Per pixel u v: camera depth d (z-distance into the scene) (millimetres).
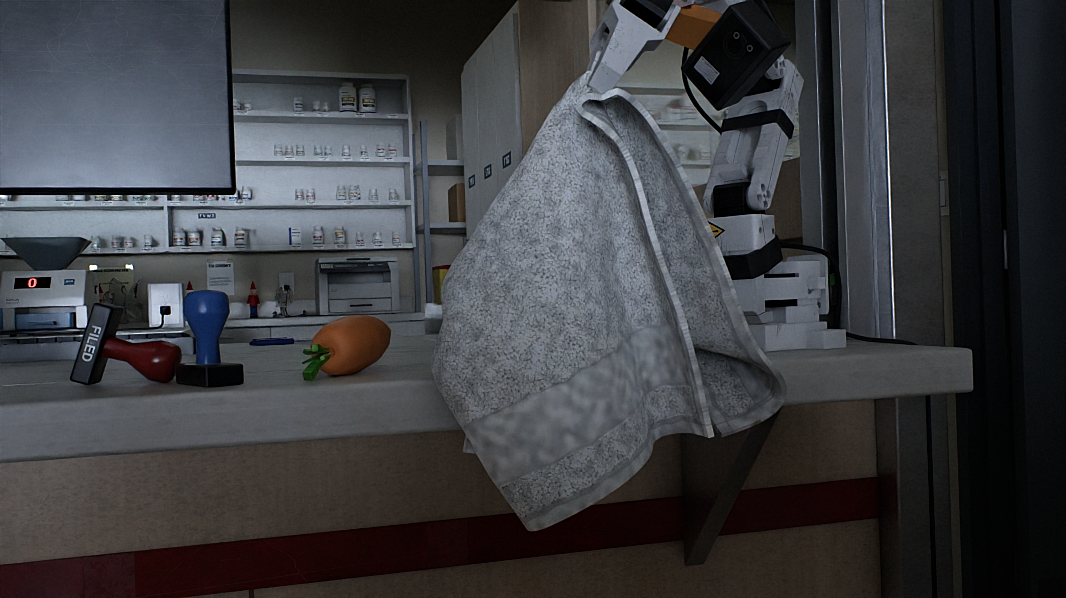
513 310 583
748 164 785
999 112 2385
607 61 622
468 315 591
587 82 636
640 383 631
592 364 586
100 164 877
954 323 2346
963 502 2337
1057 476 2316
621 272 634
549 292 584
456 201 5150
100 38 877
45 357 1033
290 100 5239
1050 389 2314
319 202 5058
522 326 580
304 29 5265
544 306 581
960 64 2317
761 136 767
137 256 5013
